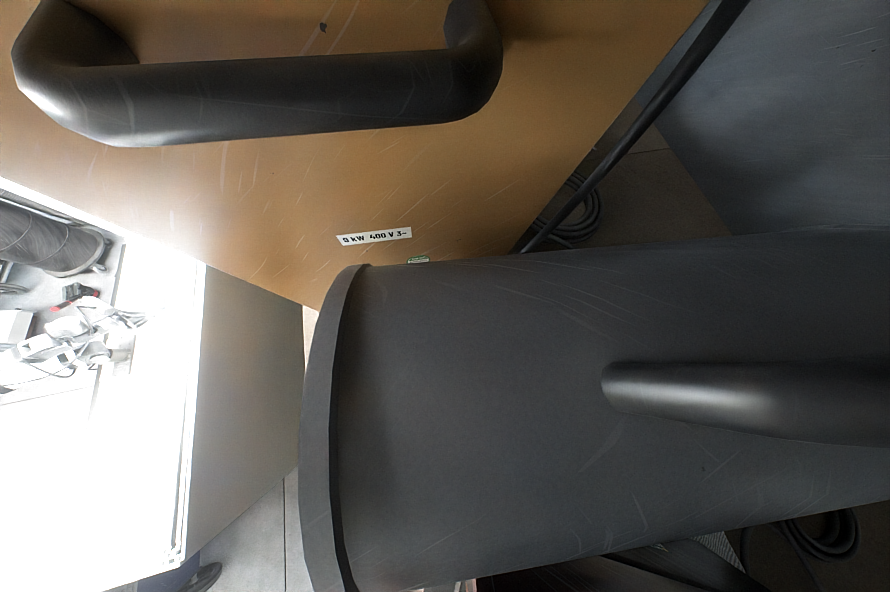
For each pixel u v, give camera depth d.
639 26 0.089
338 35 0.077
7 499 1.392
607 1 0.080
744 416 0.061
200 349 0.360
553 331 0.107
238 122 0.062
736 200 0.642
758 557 0.350
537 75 0.099
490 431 0.091
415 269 0.152
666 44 0.096
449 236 0.224
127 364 0.971
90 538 0.409
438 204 0.174
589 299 0.119
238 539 1.377
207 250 0.182
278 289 0.282
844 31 0.454
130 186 0.118
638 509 0.095
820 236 0.168
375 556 0.087
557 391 0.095
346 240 0.200
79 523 0.498
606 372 0.096
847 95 0.463
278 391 0.521
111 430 0.915
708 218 0.551
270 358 0.518
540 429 0.092
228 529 1.389
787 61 0.522
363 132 0.111
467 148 0.129
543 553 0.098
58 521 0.546
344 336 0.106
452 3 0.074
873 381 0.051
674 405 0.074
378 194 0.153
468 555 0.092
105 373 0.966
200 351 0.359
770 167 0.574
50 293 1.790
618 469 0.092
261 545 1.372
